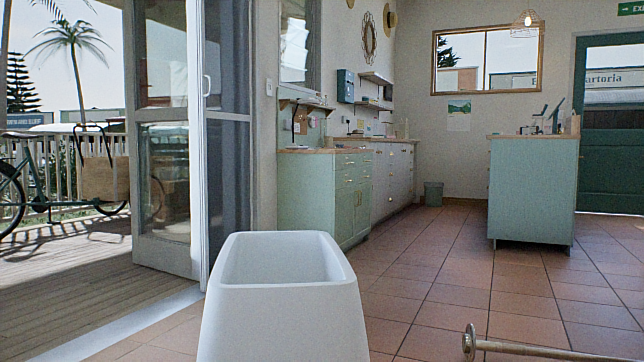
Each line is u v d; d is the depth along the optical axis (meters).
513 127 5.609
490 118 5.708
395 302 2.304
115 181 4.378
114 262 3.034
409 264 3.031
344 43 4.231
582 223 4.654
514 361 1.686
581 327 2.003
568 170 3.217
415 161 6.067
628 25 5.046
